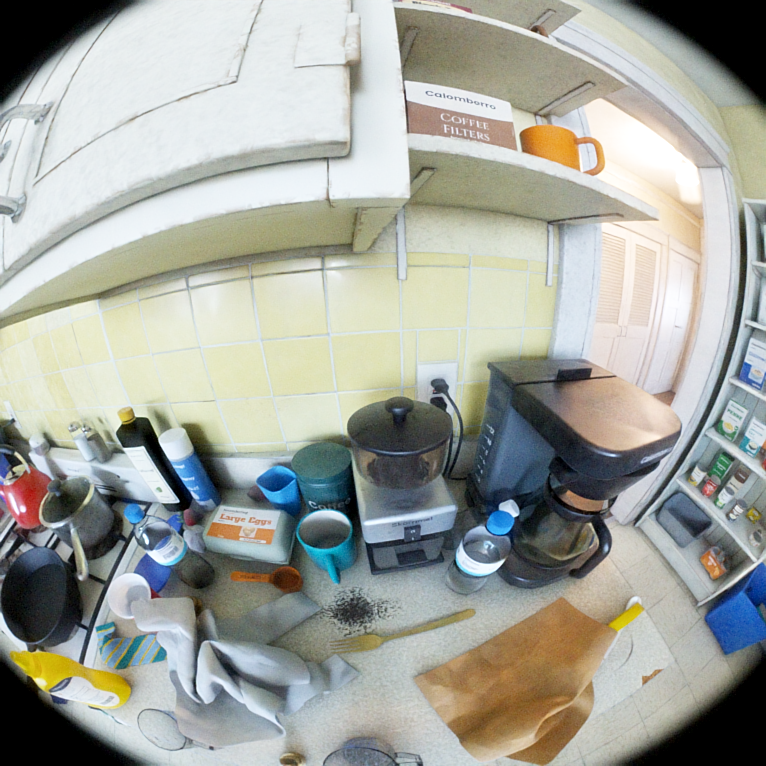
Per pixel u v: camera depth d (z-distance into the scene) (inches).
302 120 2.38
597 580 10.42
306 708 4.81
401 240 14.24
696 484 28.21
